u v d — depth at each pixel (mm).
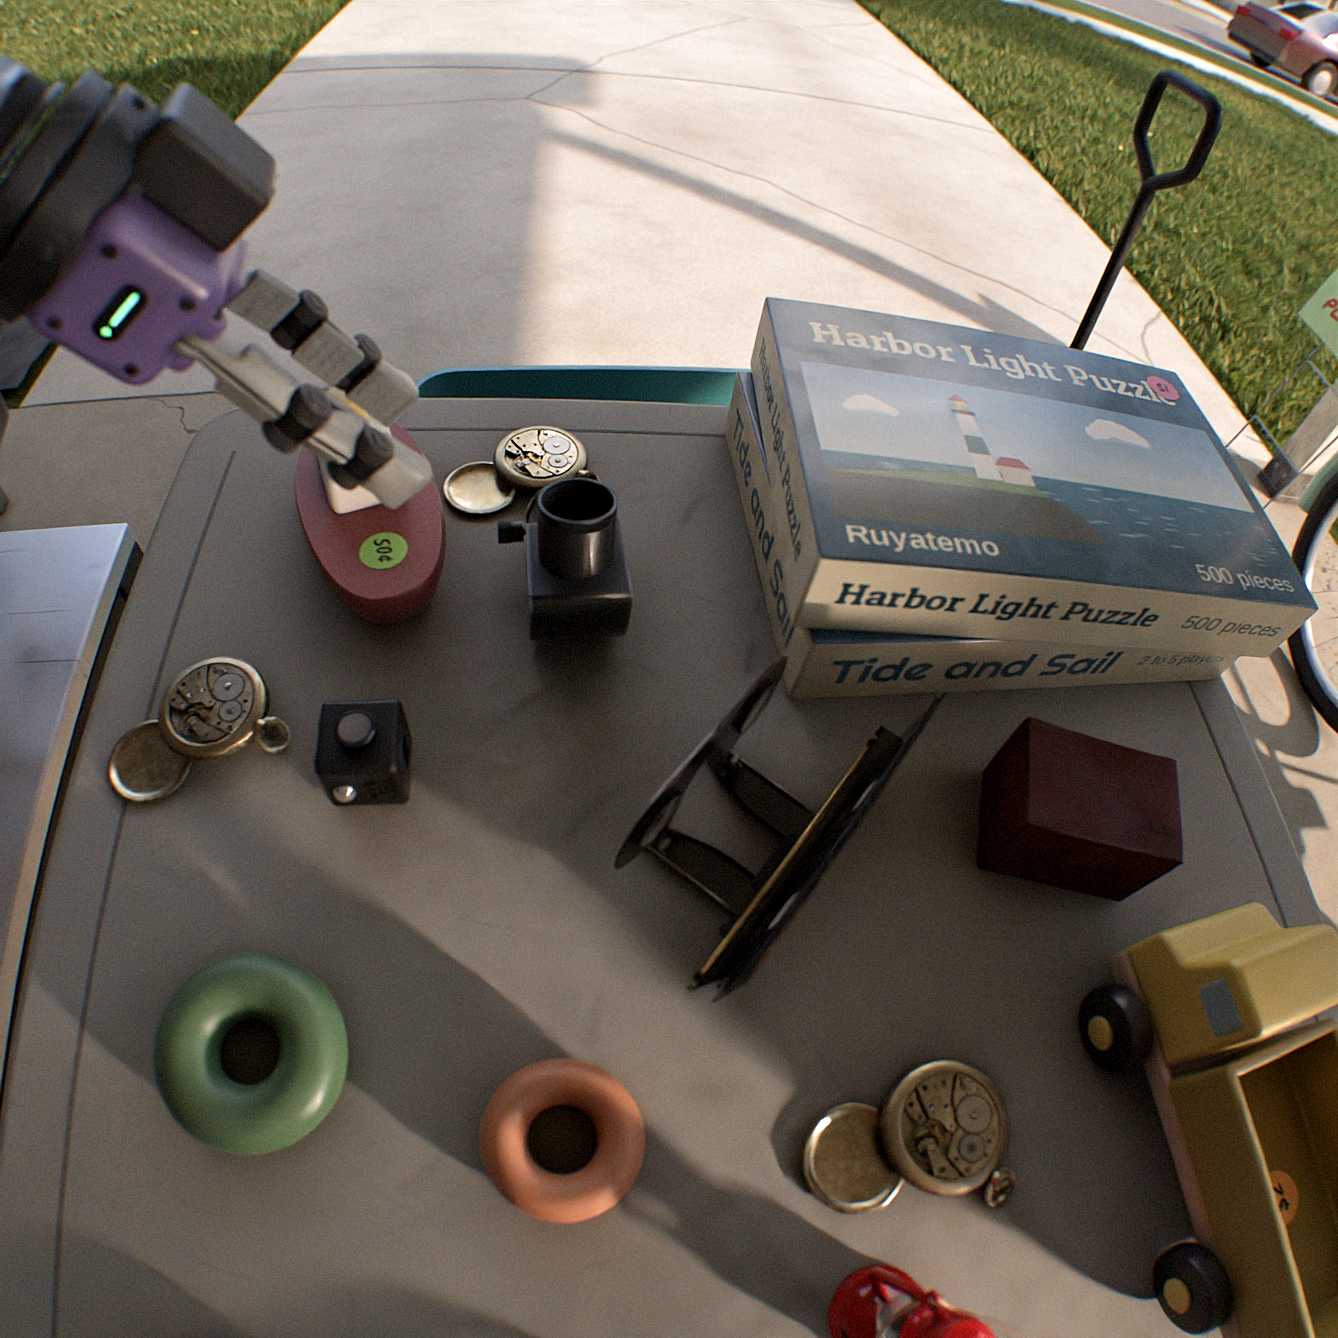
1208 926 272
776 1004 295
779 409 368
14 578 388
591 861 317
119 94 145
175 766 310
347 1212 232
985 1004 303
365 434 233
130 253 156
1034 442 366
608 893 311
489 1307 223
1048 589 320
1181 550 340
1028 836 303
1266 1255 202
